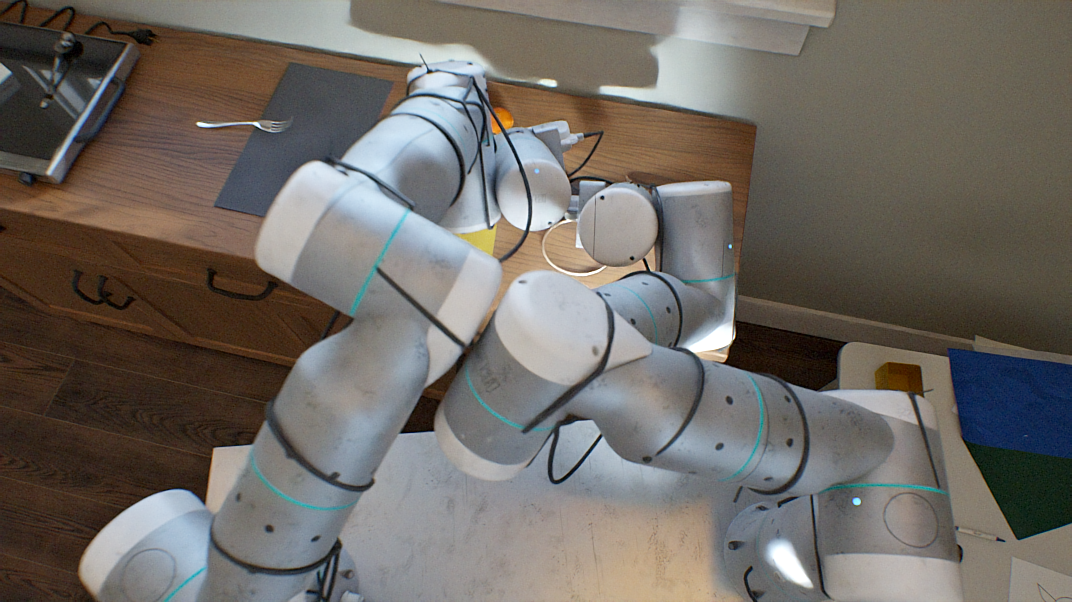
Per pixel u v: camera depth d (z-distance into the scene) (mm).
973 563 1291
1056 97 1105
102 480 1900
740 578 979
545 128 998
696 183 837
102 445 1941
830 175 1399
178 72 1384
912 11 1028
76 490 1890
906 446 651
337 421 529
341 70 1376
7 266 1671
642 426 548
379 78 1364
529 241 1198
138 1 1411
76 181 1276
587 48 1243
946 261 1571
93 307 1837
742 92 1252
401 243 521
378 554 1024
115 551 629
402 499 1057
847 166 1363
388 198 553
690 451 562
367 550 1027
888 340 1948
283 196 503
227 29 1425
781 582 853
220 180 1269
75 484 1897
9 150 1248
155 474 1903
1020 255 1489
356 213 516
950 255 1547
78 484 1897
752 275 1827
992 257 1518
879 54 1110
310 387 531
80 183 1274
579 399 536
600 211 827
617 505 1045
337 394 528
